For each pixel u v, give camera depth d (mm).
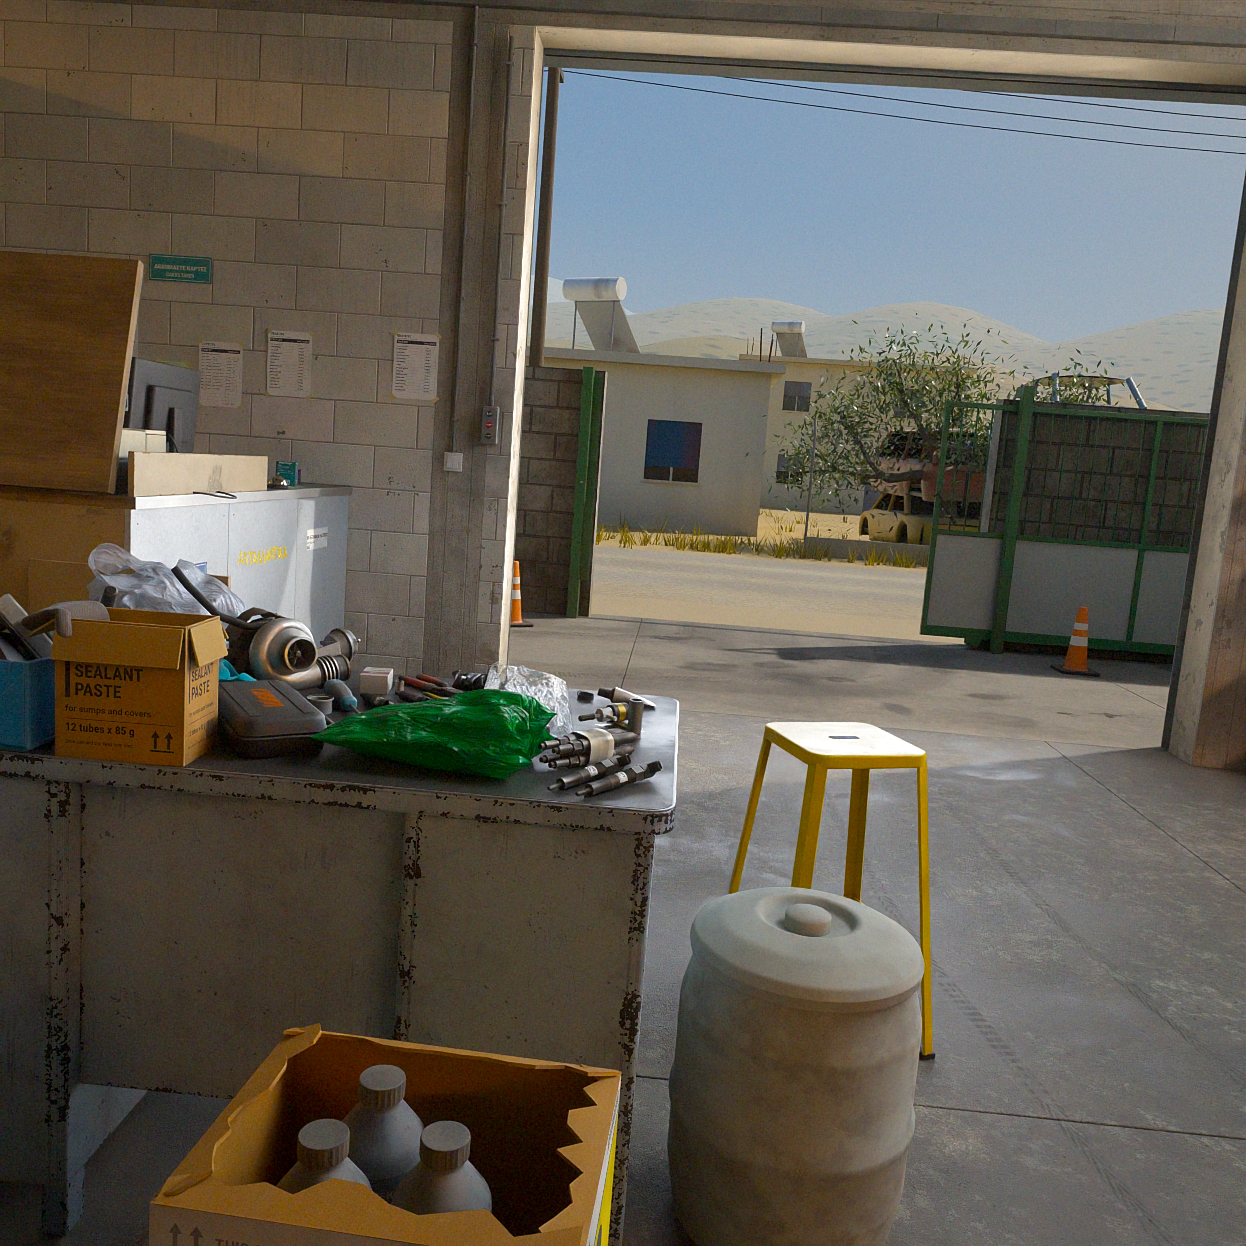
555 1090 1053
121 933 1512
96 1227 1594
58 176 4918
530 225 4992
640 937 1426
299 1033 1054
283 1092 1063
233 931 1501
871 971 1534
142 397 3568
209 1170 840
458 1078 1063
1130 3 4545
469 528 5020
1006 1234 1724
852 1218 1546
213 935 1504
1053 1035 2375
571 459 8179
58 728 1414
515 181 4800
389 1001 1501
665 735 1776
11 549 3093
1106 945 2878
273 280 4921
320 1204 824
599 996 1440
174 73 4827
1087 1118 2065
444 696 1941
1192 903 3231
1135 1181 1884
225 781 1411
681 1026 1661
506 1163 1069
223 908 1498
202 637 1428
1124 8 4549
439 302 4891
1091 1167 1914
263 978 1508
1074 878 3369
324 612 4817
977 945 2817
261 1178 1026
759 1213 1542
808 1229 1533
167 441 3752
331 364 4957
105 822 1491
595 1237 895
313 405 4987
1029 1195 1825
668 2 4619
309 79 4793
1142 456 7918
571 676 5960
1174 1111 2111
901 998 1540
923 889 2204
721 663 6718
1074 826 3906
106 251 4950
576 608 8176
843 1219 1541
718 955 1575
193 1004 1520
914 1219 1744
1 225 4965
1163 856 3645
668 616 8717
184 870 1494
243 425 5019
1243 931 3044
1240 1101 2165
